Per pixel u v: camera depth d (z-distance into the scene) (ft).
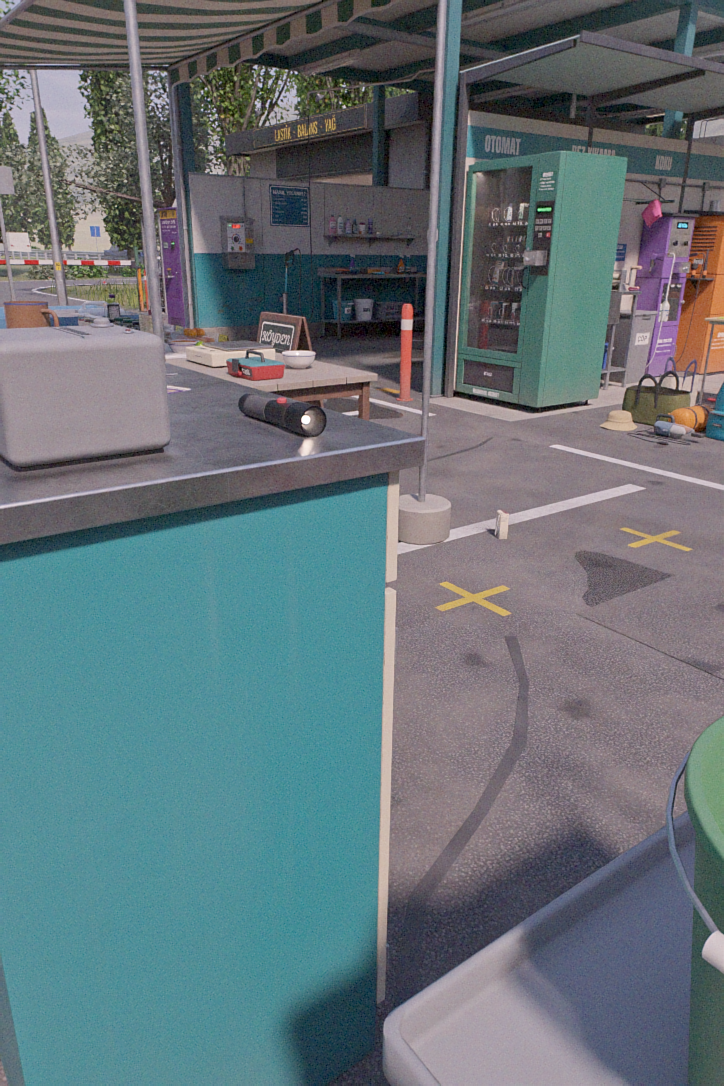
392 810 5.752
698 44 28.807
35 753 2.440
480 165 19.657
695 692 7.356
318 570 2.898
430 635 8.375
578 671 7.693
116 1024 2.962
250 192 33.236
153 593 2.519
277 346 16.738
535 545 10.994
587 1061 1.971
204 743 2.819
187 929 3.034
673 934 2.336
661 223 24.245
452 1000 2.061
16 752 2.402
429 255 9.930
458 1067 1.951
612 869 2.422
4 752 2.379
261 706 2.927
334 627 3.029
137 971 2.946
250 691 2.874
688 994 2.152
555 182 17.963
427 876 5.147
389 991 4.362
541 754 6.415
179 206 15.390
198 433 2.942
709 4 24.223
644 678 7.584
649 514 12.358
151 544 2.464
